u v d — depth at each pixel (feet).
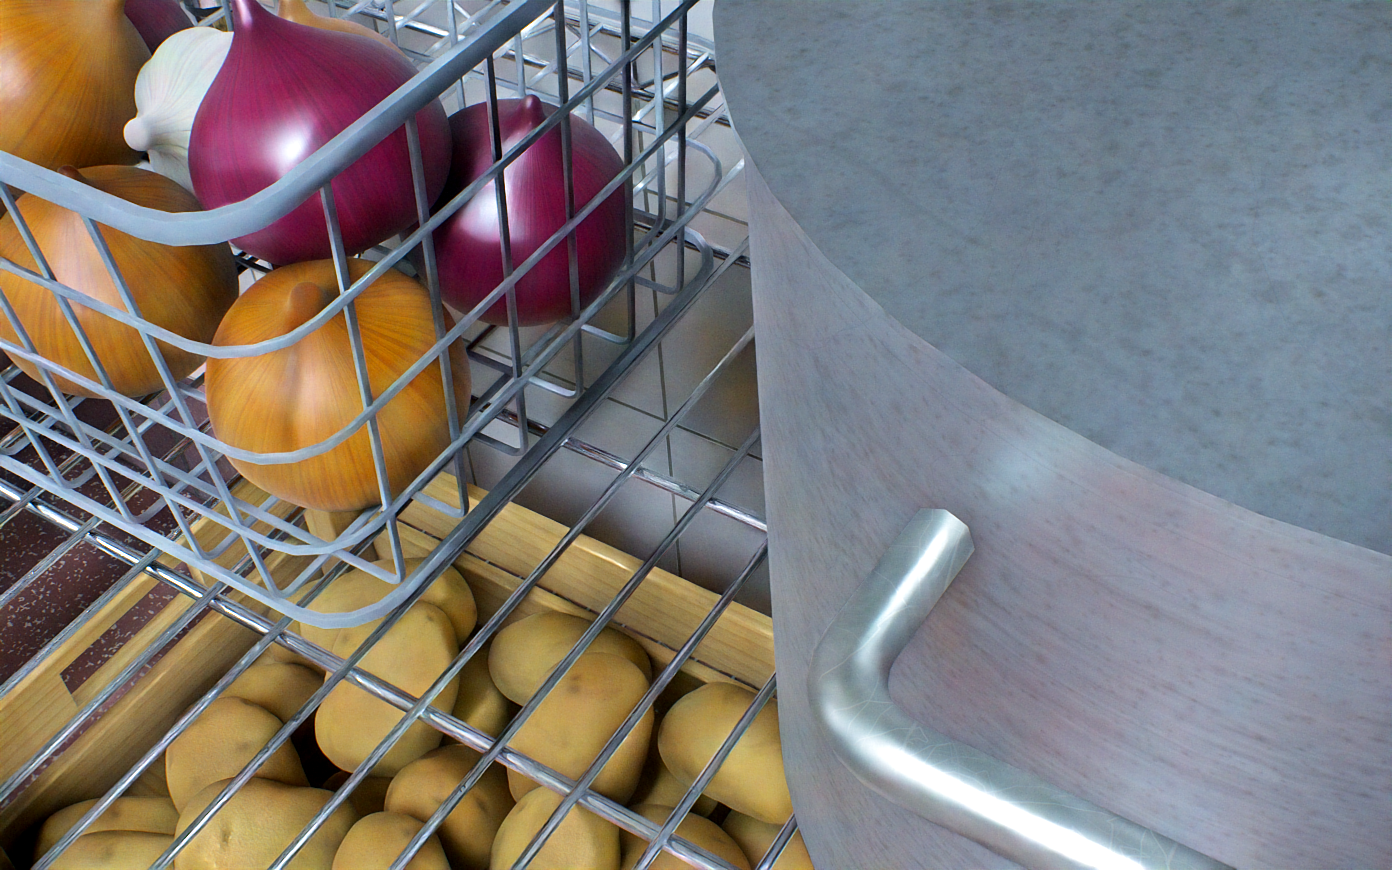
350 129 1.109
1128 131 0.745
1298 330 0.650
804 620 1.002
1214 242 0.689
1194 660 0.685
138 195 1.550
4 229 1.544
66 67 1.588
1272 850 0.745
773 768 2.450
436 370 1.432
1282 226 0.690
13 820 2.593
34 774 3.545
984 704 0.817
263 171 1.402
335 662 1.413
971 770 0.608
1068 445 0.653
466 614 2.755
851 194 0.740
